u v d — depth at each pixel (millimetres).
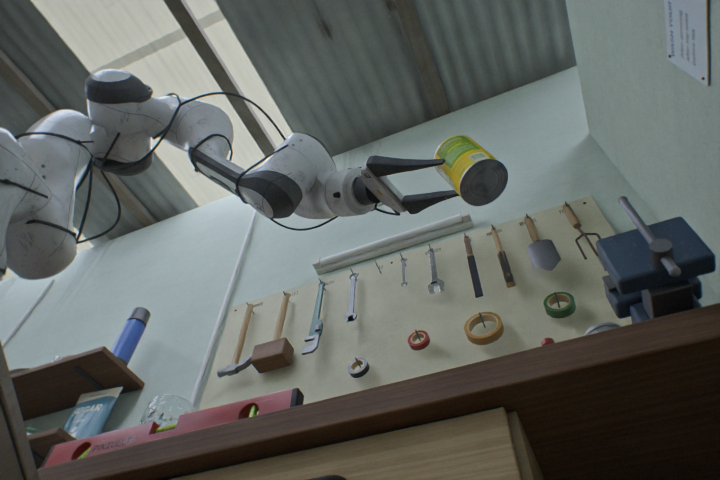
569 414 587
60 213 790
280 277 1990
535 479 539
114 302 2390
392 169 817
